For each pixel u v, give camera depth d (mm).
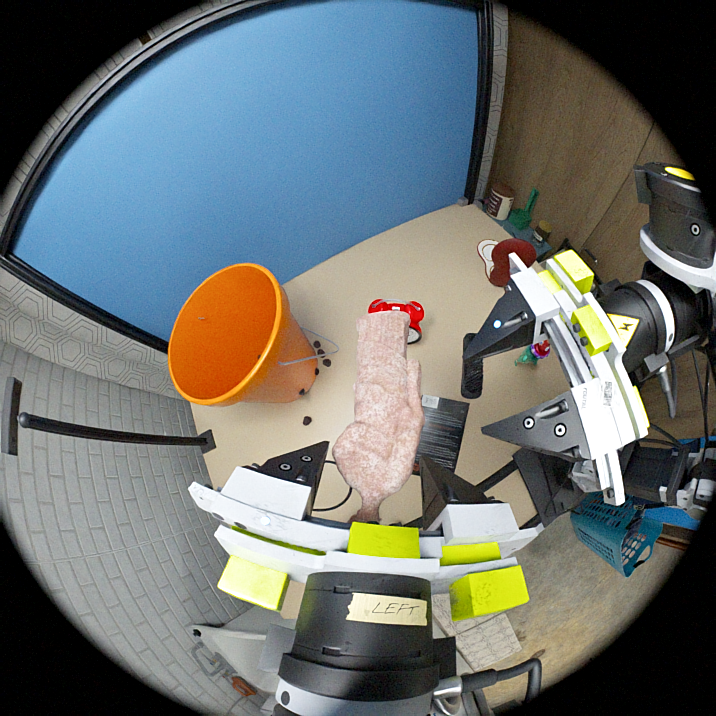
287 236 541
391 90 267
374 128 352
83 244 223
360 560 63
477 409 470
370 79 235
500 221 914
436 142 422
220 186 340
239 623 479
